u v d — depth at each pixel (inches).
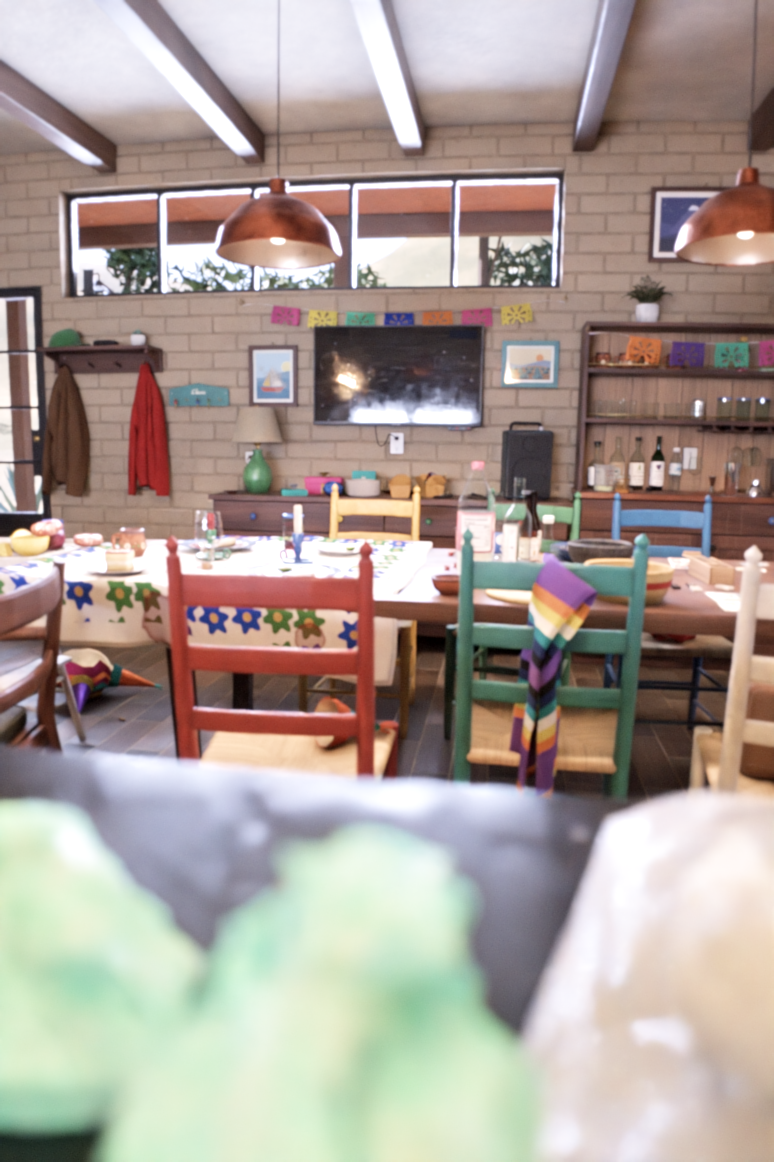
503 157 162.00
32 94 140.92
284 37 126.02
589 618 71.99
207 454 183.10
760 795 60.42
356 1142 5.65
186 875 15.13
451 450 174.43
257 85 144.06
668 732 122.53
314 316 172.54
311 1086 5.13
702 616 70.14
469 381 168.15
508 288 166.47
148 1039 9.34
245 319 176.23
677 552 120.35
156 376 181.67
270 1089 5.08
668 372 155.18
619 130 157.48
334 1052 5.33
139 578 82.64
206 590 55.65
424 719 127.44
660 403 165.27
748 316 160.11
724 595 78.81
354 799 18.62
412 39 126.34
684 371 154.67
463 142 162.55
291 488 168.70
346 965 6.19
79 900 9.12
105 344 176.10
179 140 171.36
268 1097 5.05
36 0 113.08
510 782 103.67
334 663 56.66
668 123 155.80
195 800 18.39
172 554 55.39
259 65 135.99
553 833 17.06
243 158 166.33
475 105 151.90
